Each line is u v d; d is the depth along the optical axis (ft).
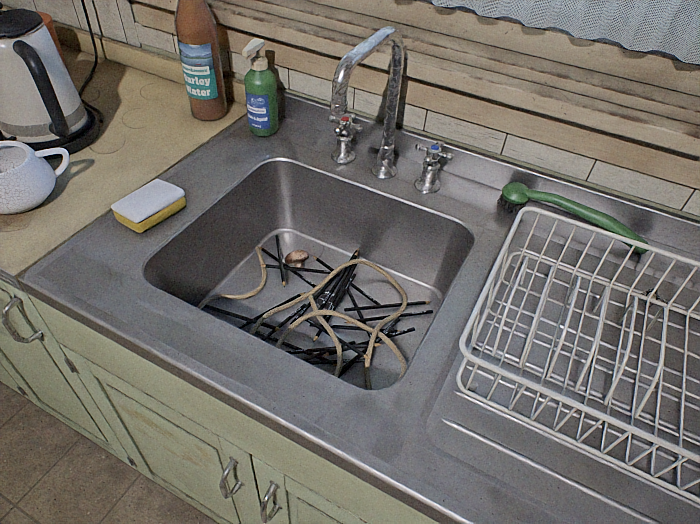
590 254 2.740
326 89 3.268
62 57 3.800
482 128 2.919
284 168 3.244
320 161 3.198
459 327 2.313
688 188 2.584
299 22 3.042
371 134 3.273
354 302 3.098
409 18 2.899
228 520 3.786
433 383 2.098
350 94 3.204
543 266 2.655
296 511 2.805
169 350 2.141
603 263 2.695
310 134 3.418
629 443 1.915
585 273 2.634
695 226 2.648
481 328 2.274
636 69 2.516
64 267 2.451
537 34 2.631
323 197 3.244
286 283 3.209
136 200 2.649
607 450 1.830
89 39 3.994
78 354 2.864
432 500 1.761
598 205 2.833
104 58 4.059
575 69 2.623
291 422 1.938
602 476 1.878
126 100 3.604
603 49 2.530
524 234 2.830
